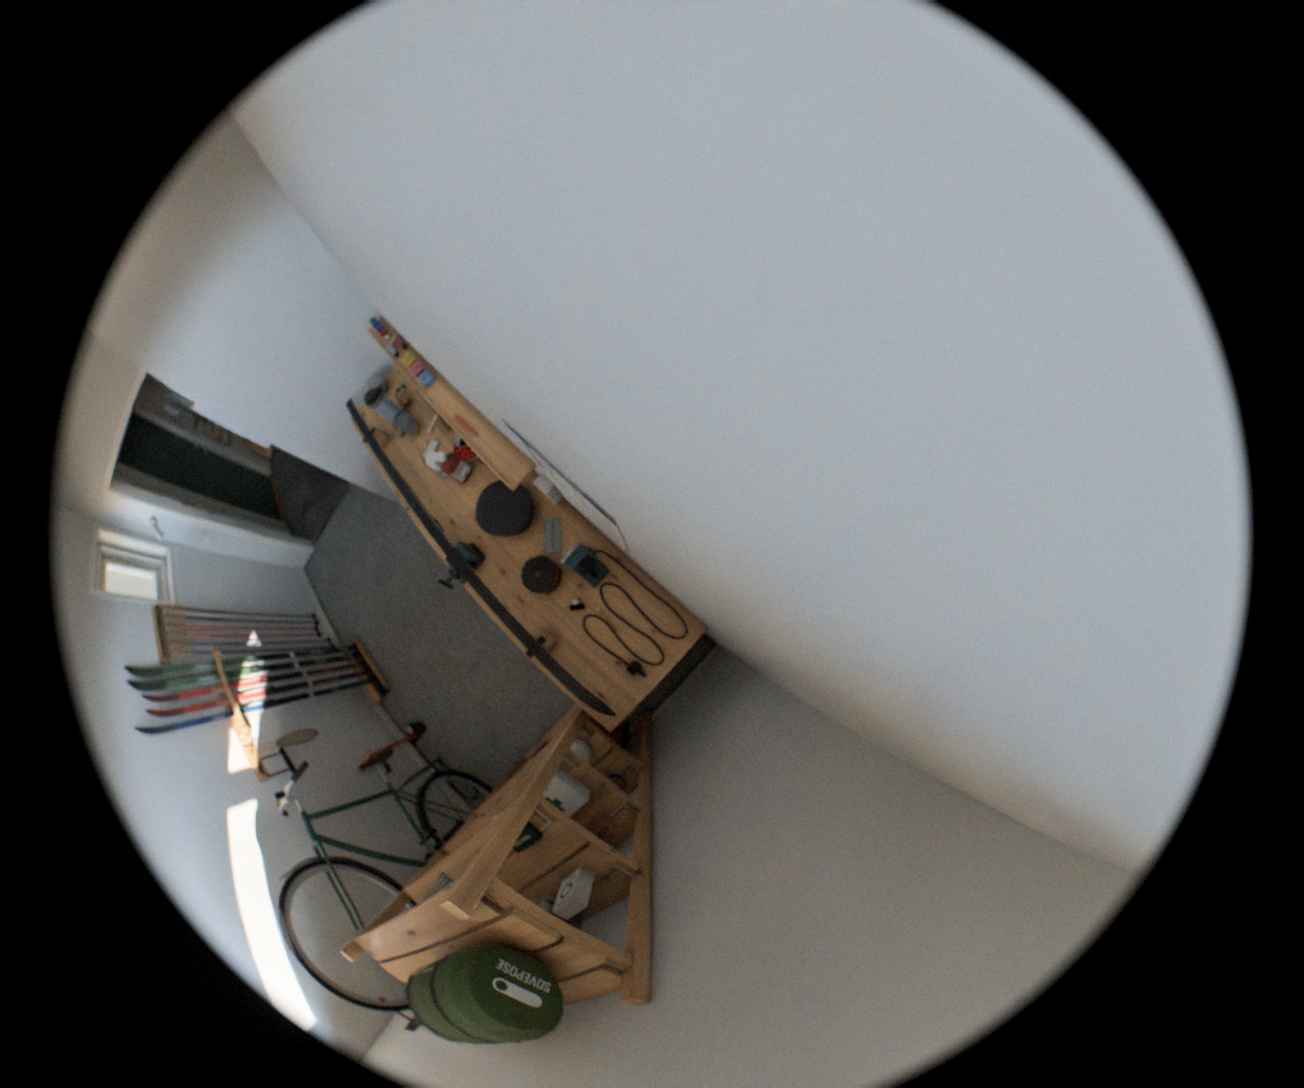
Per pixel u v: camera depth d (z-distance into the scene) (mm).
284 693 1065
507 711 1886
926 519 64
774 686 975
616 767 1132
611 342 109
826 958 152
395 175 70
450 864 525
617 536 774
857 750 474
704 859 518
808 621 205
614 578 1170
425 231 112
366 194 99
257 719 816
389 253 187
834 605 150
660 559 542
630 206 51
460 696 1897
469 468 1217
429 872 511
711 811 671
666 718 1629
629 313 87
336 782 1029
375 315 1098
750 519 150
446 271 147
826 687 356
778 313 54
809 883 296
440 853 743
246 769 548
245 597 1219
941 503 57
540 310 122
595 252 71
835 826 365
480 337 225
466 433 945
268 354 707
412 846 1084
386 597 2014
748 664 1292
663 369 102
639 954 296
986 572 56
